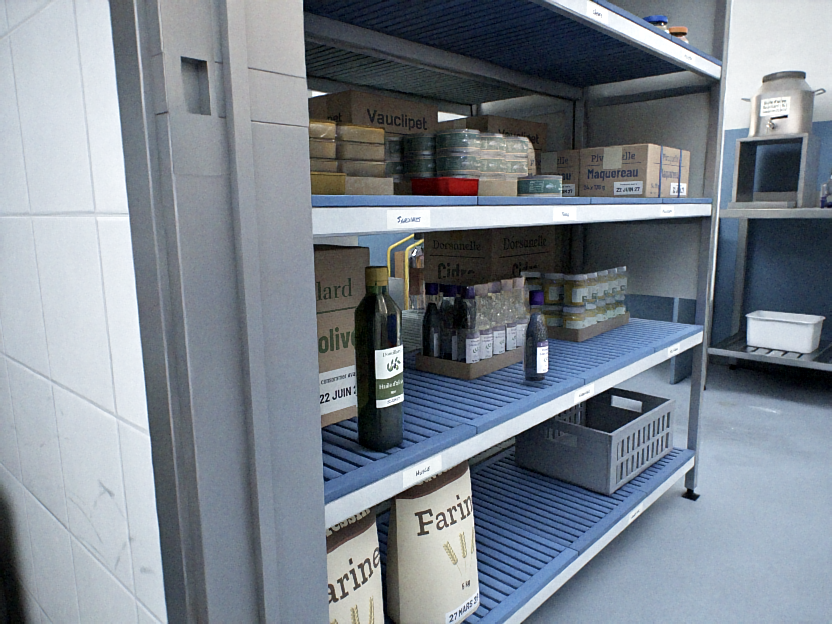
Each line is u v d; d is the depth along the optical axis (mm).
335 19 1205
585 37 1368
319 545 596
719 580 1473
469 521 1107
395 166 1238
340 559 888
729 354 2870
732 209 2754
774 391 2950
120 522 639
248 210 486
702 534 1679
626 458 1609
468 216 914
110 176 536
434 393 1170
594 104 1931
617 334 1684
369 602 912
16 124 696
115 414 607
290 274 536
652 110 1841
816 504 1838
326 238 3969
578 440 1603
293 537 570
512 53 1501
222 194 480
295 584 578
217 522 509
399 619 1081
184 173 455
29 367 796
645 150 1462
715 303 3423
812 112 2828
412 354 1483
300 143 529
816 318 2898
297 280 543
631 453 1628
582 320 1601
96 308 603
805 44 2977
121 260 545
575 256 2040
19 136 694
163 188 462
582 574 1504
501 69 1619
